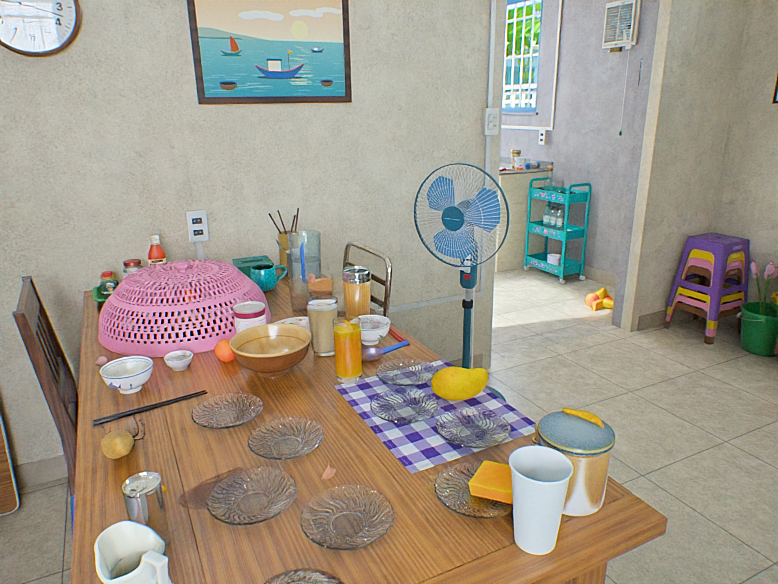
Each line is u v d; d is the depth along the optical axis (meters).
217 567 0.818
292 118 2.268
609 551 0.850
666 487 2.128
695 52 3.155
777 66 3.147
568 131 4.611
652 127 3.196
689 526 1.931
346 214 2.485
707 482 2.152
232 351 1.362
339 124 2.360
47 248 2.010
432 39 2.441
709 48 3.195
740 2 3.205
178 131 2.095
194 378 1.393
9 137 1.873
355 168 2.445
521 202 4.785
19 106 1.863
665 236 3.464
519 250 4.919
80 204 2.018
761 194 3.329
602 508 0.924
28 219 1.960
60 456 2.217
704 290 3.350
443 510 0.925
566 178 4.710
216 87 2.104
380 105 2.418
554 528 0.818
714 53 3.223
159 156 2.090
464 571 0.804
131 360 1.379
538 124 4.910
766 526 1.926
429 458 1.060
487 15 2.526
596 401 2.748
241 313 1.506
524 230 4.883
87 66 1.916
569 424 0.927
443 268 2.794
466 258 2.478
